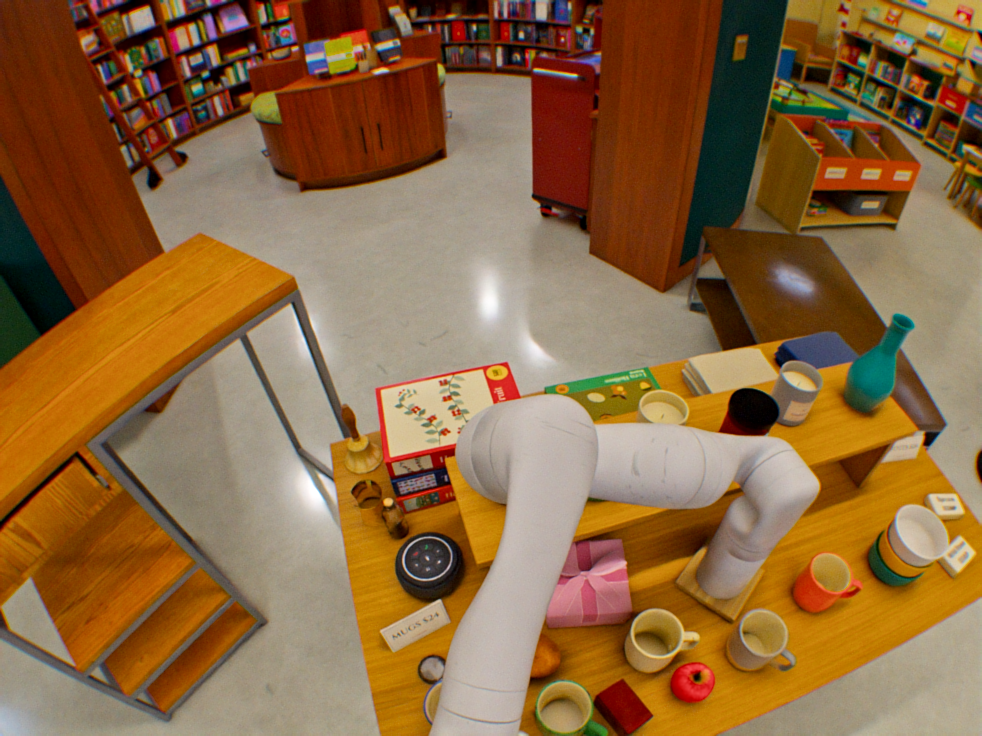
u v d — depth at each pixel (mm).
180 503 1984
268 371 2405
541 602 428
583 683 857
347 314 2626
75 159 1481
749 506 782
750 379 1162
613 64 1993
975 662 1511
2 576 849
